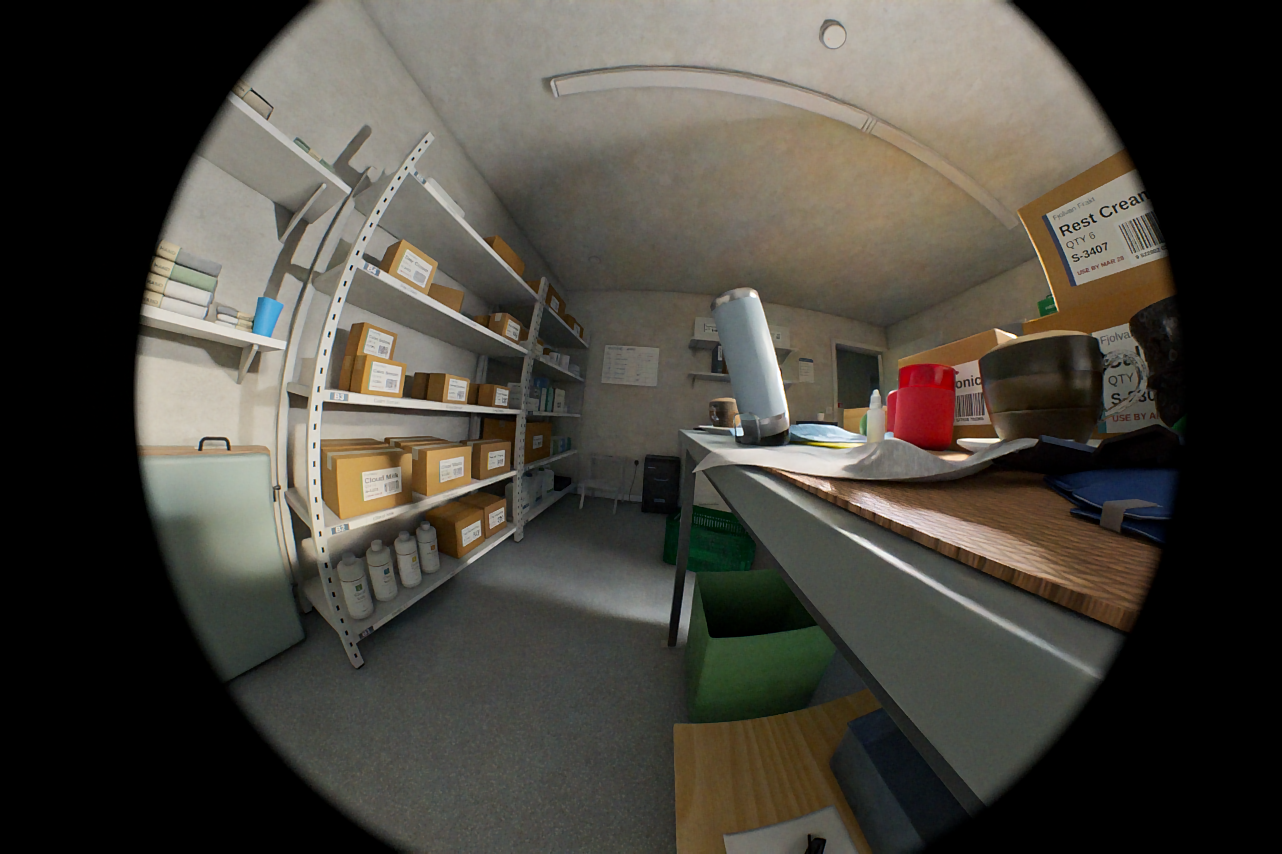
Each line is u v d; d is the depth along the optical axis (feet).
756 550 4.701
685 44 1.398
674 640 2.155
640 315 8.625
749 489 0.419
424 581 1.885
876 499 0.220
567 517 5.871
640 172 3.742
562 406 7.000
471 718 0.776
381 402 1.581
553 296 5.610
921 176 2.192
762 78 1.699
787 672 1.183
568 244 6.062
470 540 2.932
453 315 2.481
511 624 2.079
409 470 1.929
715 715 1.137
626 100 2.270
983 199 1.709
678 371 8.368
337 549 1.358
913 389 0.776
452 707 0.793
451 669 1.161
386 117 1.067
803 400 8.183
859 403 12.070
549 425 6.094
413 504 1.901
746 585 2.124
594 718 1.129
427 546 2.125
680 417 8.190
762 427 1.077
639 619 2.628
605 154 3.304
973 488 0.186
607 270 7.463
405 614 1.510
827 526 0.195
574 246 6.167
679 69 1.733
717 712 1.143
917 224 3.229
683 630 2.450
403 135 1.454
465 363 4.221
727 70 1.698
